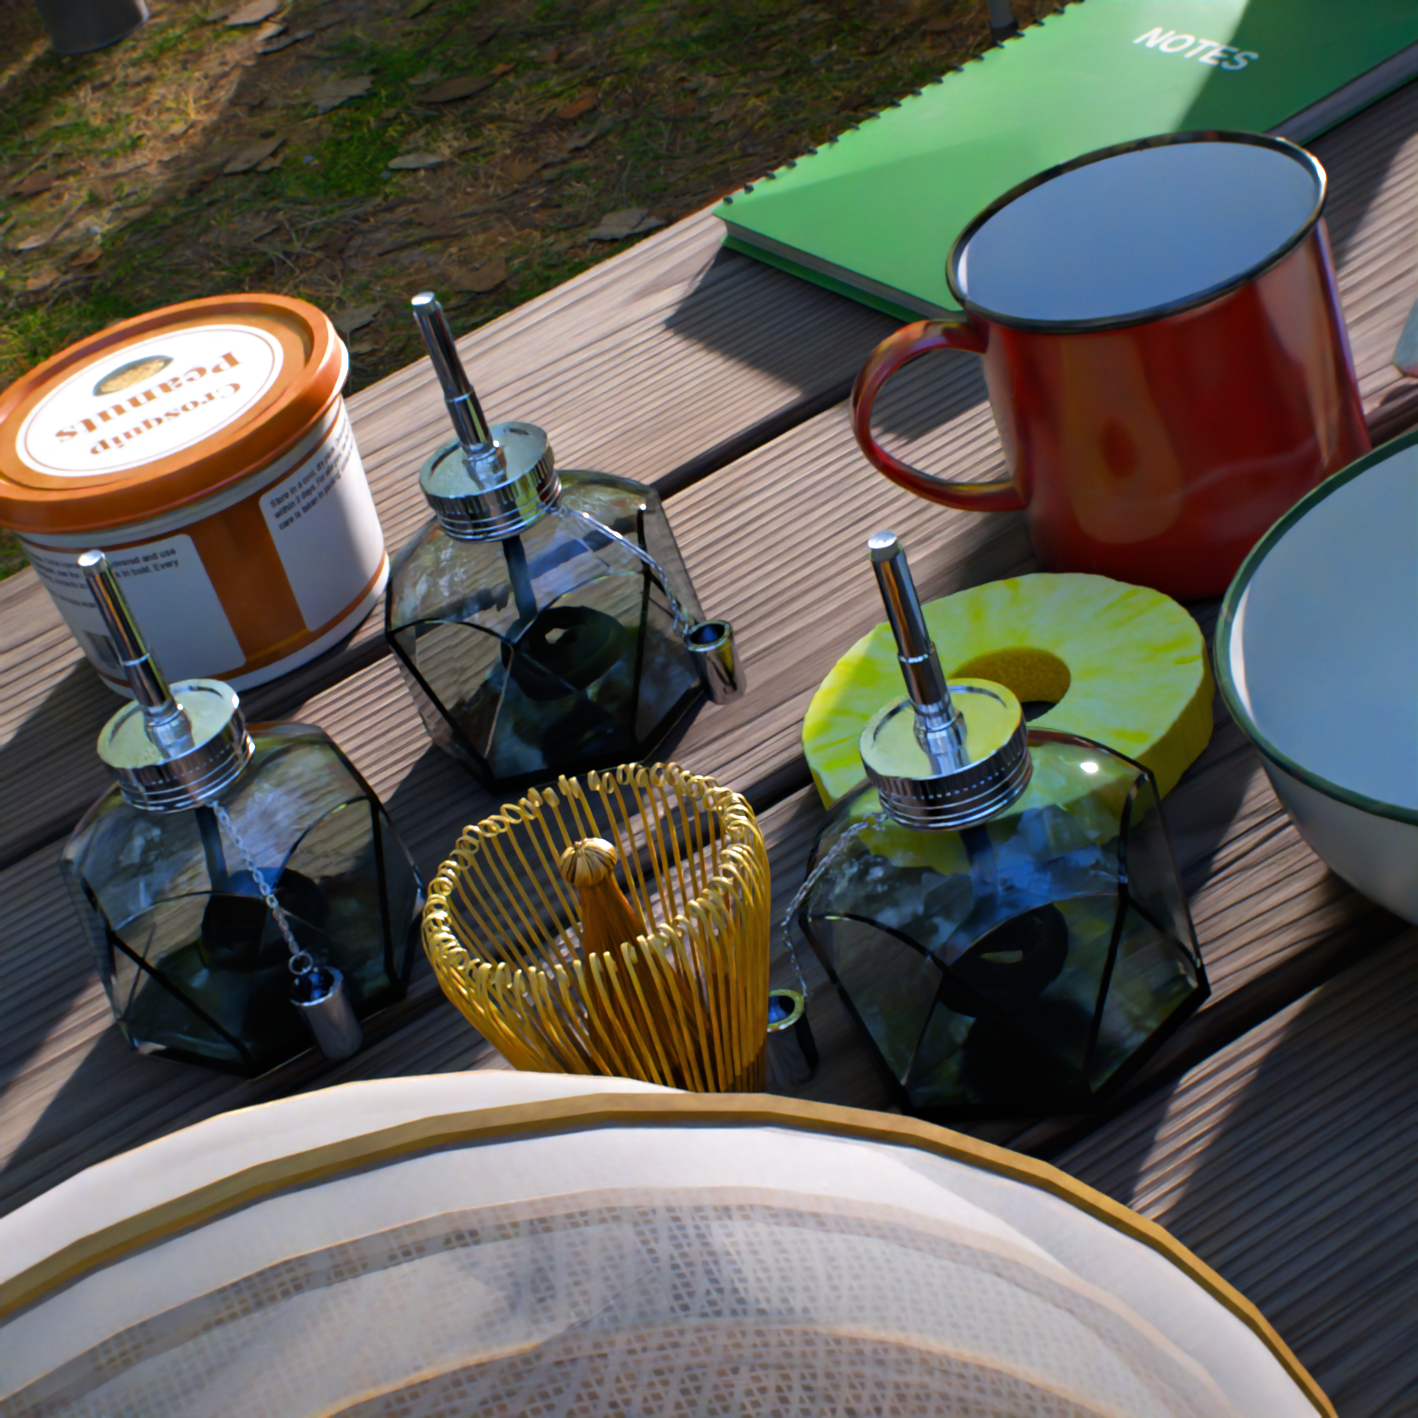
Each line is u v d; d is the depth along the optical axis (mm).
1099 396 749
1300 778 611
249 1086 735
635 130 3046
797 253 978
